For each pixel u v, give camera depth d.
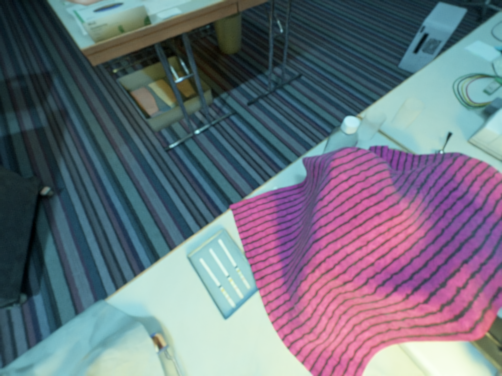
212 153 1.467
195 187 1.332
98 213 1.247
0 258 0.923
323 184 0.361
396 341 0.305
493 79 0.683
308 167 0.431
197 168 1.405
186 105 1.574
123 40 0.851
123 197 1.299
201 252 0.411
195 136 1.546
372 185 0.331
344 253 0.309
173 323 0.357
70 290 1.043
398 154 0.486
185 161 1.434
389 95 0.646
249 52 2.098
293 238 0.414
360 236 0.313
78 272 1.085
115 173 1.387
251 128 1.583
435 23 1.599
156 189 1.326
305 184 0.474
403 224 0.306
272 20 1.301
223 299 0.371
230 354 0.336
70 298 1.026
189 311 0.365
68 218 1.232
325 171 0.367
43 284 1.057
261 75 1.909
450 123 0.586
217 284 0.382
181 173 1.385
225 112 1.671
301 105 1.707
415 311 0.264
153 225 1.208
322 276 0.315
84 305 1.011
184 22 0.951
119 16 0.797
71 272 1.085
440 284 0.261
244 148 1.488
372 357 0.326
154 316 0.362
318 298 0.328
